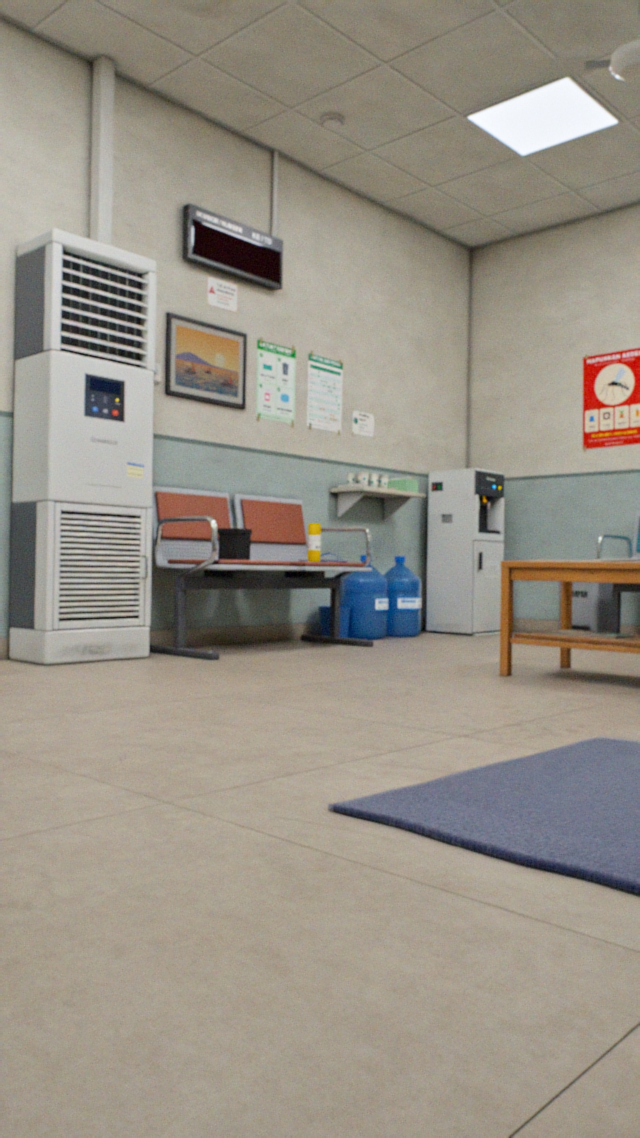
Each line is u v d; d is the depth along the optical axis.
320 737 2.147
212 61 4.011
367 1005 0.835
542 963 0.930
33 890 1.113
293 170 4.982
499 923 1.034
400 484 5.374
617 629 5.167
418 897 1.111
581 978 0.897
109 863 1.218
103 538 3.823
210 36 3.822
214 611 4.585
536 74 3.513
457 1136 0.644
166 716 2.407
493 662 3.963
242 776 1.736
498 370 6.116
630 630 5.438
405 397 5.750
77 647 3.643
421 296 5.868
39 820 1.416
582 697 2.907
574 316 5.734
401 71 4.066
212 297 4.557
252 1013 0.816
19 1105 0.672
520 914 1.064
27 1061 0.731
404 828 1.396
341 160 4.965
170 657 3.942
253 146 4.758
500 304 6.114
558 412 5.801
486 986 0.877
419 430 5.863
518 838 1.324
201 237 4.421
